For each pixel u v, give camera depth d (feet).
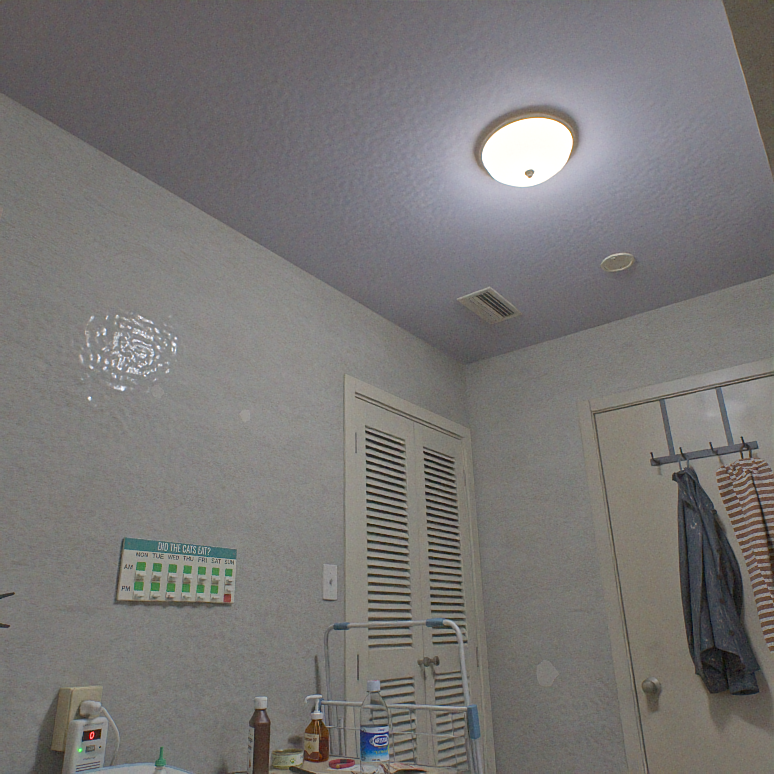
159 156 6.101
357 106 5.590
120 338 5.705
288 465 7.020
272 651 6.234
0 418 4.727
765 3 4.040
